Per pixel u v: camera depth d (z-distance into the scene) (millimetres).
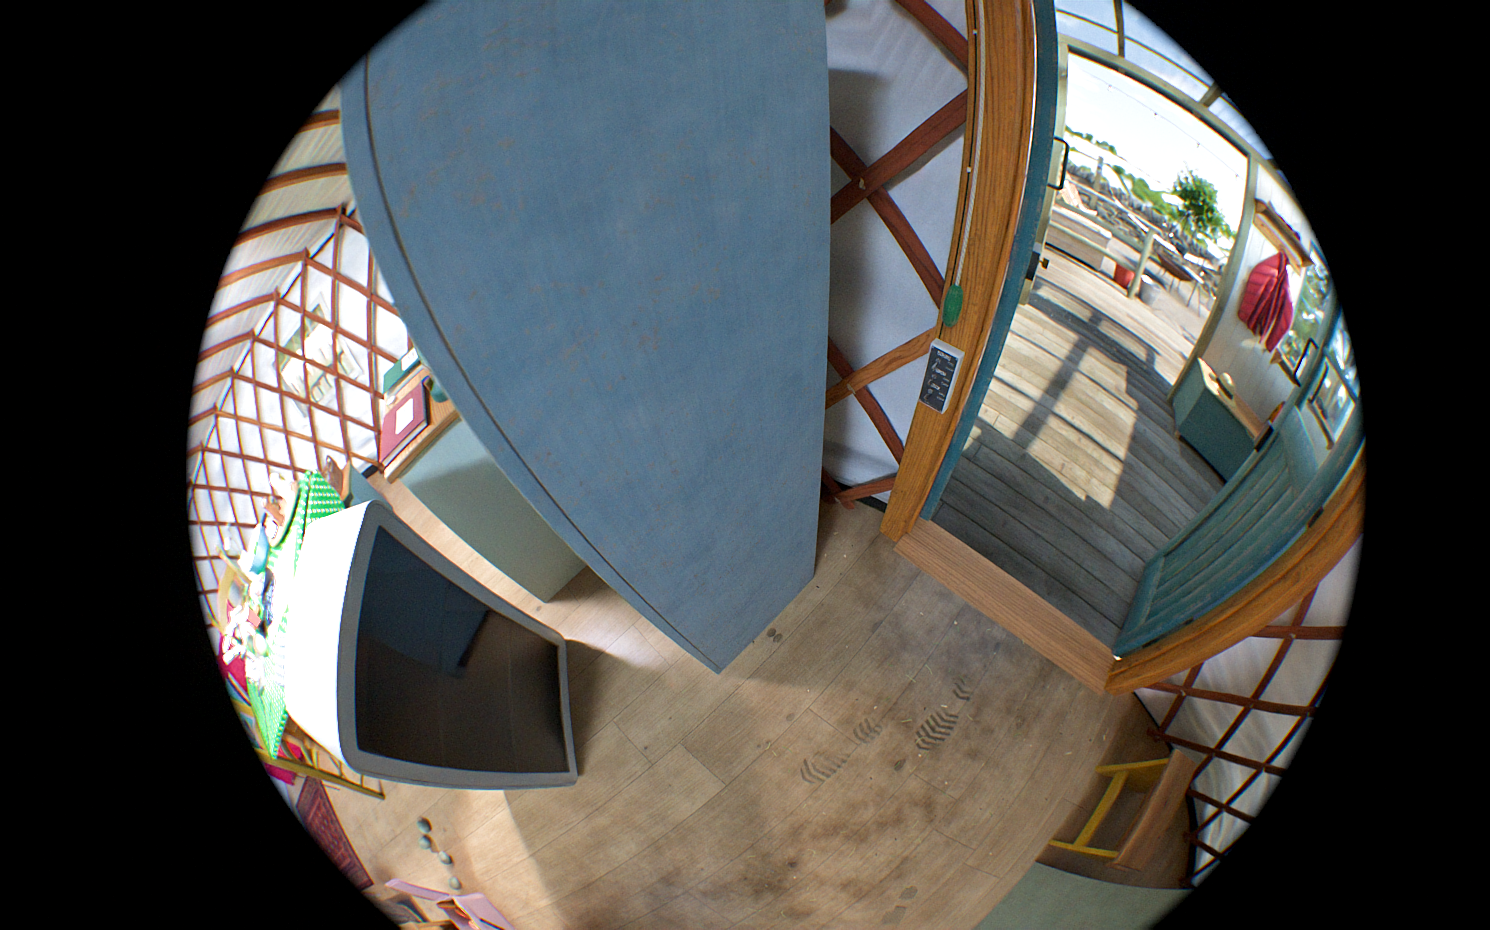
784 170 310
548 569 1159
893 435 1020
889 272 727
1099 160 3552
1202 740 442
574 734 945
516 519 965
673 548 539
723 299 365
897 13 255
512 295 207
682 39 145
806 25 182
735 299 377
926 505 1281
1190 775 311
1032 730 865
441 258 148
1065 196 3362
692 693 1047
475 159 122
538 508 322
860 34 325
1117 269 2710
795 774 889
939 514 1361
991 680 995
